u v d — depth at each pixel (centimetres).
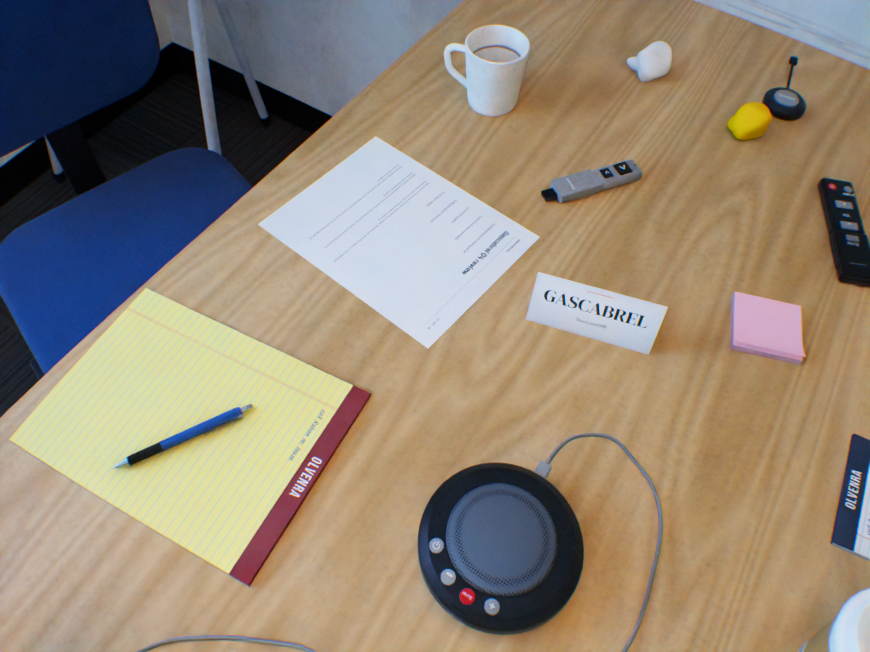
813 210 89.3
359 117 97.8
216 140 144.6
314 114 198.3
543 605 58.6
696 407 73.0
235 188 126.8
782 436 71.2
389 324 78.2
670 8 114.7
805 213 89.0
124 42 115.4
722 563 63.9
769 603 61.9
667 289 81.6
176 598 61.3
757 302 79.7
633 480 68.3
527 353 76.3
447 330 77.8
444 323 78.3
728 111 100.0
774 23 111.7
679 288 81.8
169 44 212.4
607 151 94.8
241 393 72.3
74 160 126.1
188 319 77.4
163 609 60.7
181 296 79.8
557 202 89.3
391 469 68.4
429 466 68.7
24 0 98.2
